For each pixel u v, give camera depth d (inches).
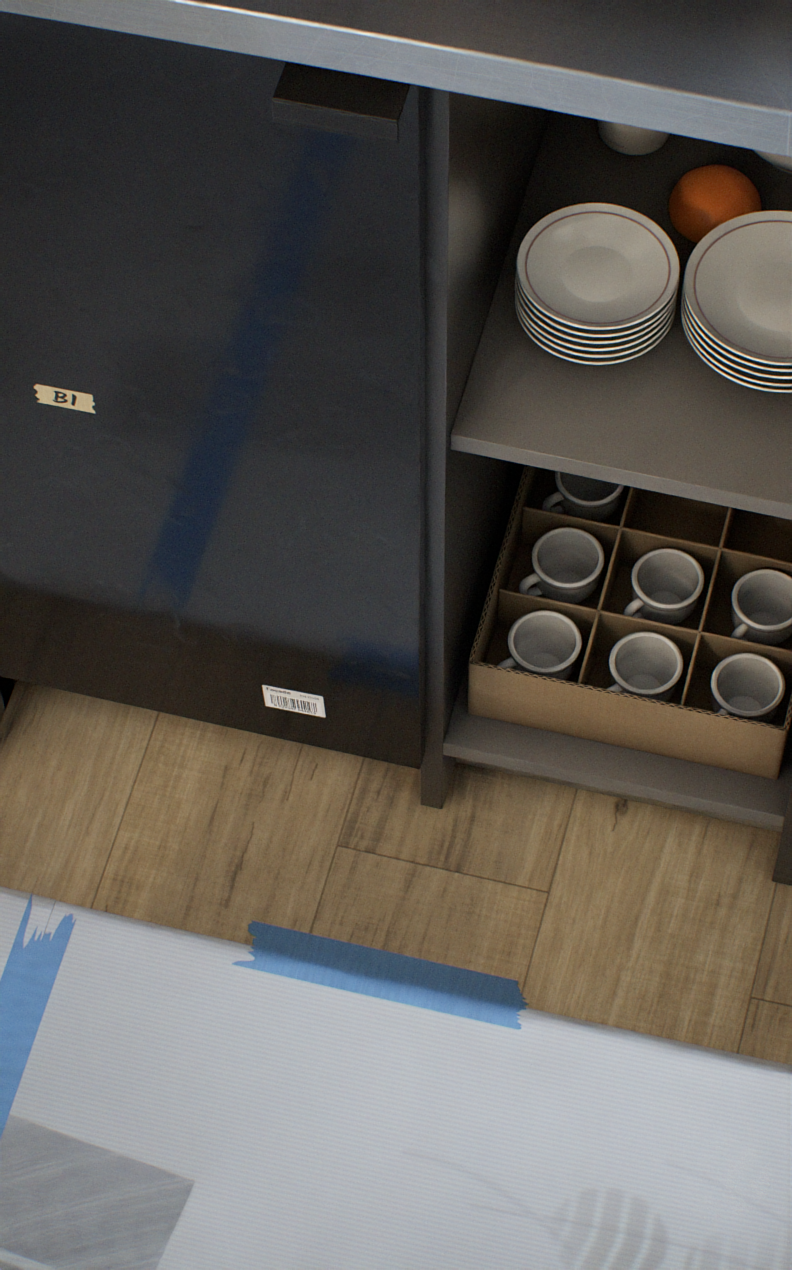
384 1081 102.42
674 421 89.68
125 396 89.64
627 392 90.24
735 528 108.28
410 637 97.03
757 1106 101.84
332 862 106.87
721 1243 99.27
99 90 78.10
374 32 72.03
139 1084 102.39
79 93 78.40
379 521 91.86
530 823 107.64
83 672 104.38
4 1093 102.19
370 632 97.39
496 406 89.99
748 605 105.78
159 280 84.41
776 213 91.14
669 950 105.00
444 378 86.38
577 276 90.06
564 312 89.00
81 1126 101.58
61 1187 100.43
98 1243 99.38
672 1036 103.29
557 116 95.90
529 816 107.78
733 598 104.19
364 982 104.34
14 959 104.83
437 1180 100.53
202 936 105.30
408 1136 101.37
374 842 107.27
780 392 90.22
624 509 105.97
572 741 103.96
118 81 77.61
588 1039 103.19
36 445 93.08
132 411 90.21
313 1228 99.65
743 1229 99.52
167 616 99.76
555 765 103.48
